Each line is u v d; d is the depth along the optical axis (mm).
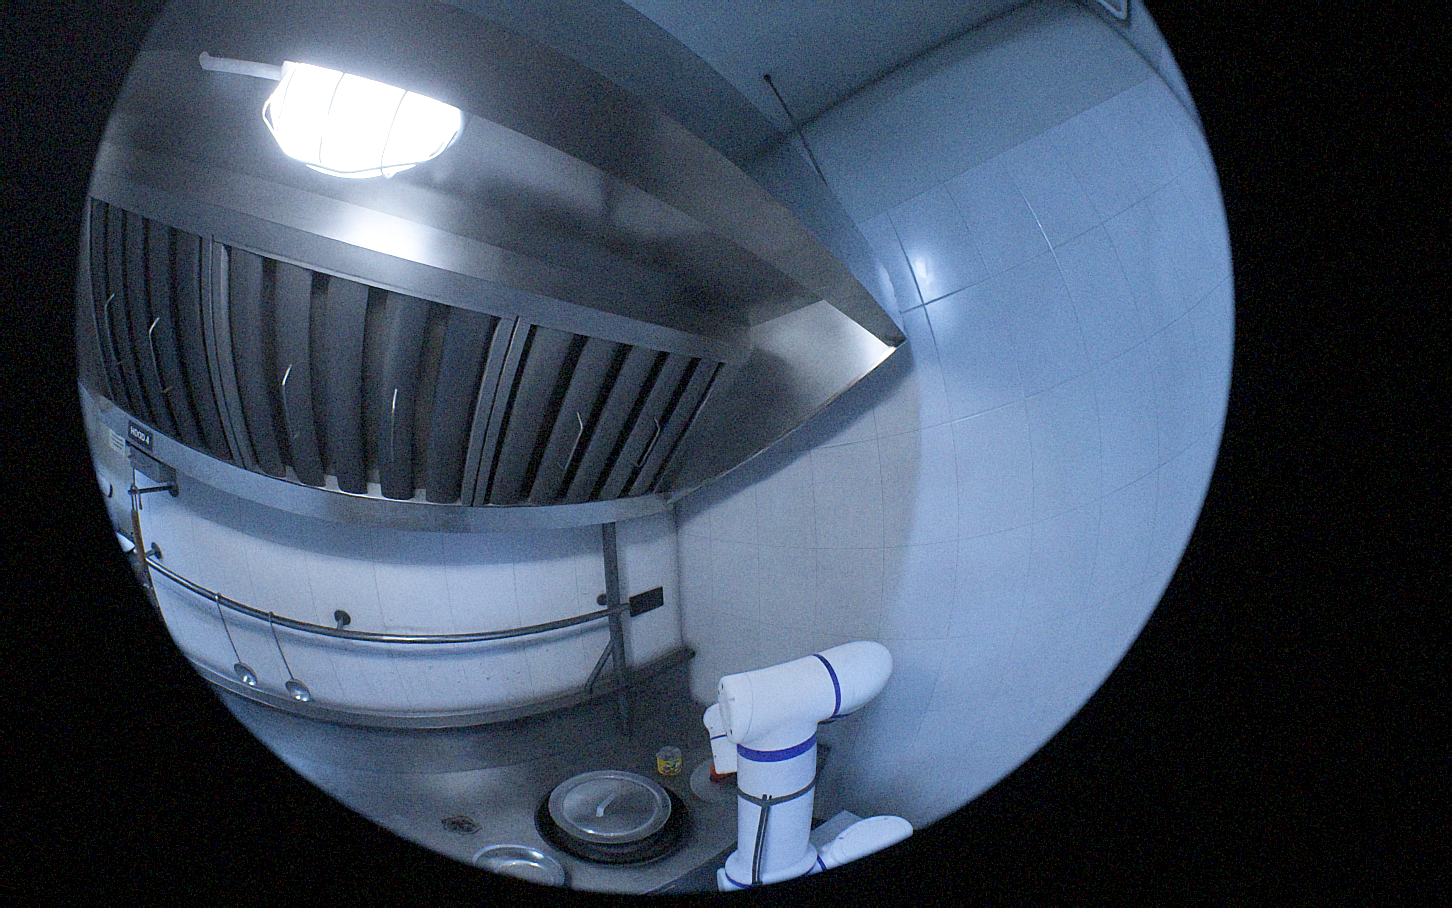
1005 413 436
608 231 446
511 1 90
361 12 54
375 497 437
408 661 367
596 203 391
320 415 368
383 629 381
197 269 147
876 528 602
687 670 822
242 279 210
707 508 1030
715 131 163
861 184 842
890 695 311
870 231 805
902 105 730
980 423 481
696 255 514
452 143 250
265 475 277
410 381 421
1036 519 284
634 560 947
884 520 594
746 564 847
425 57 85
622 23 149
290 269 261
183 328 135
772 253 243
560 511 689
